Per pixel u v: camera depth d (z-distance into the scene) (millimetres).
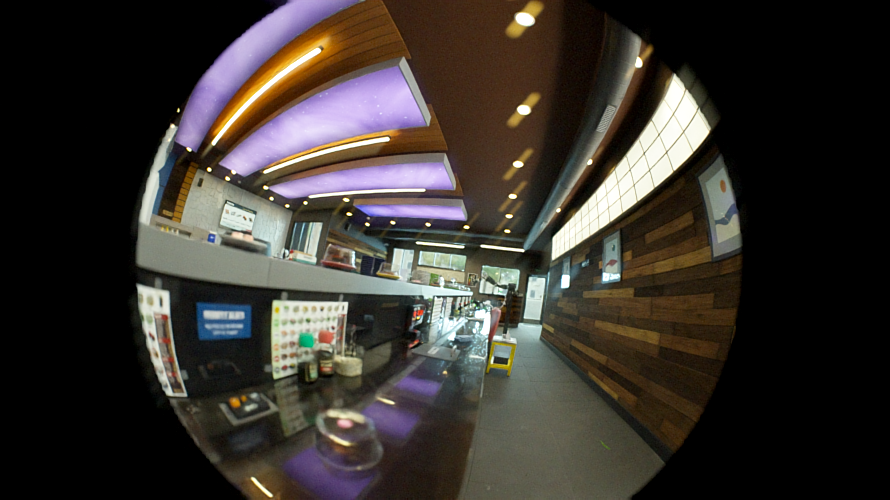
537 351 3870
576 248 3418
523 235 6466
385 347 977
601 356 1912
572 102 1415
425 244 10128
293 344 479
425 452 299
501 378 2407
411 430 371
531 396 1862
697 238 613
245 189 4532
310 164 3412
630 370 1250
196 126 937
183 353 144
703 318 479
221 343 259
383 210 5160
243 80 786
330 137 2219
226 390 237
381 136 2455
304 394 393
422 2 622
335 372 579
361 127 2054
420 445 320
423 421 416
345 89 1413
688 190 651
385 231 8097
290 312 474
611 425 997
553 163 2601
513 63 1191
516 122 2009
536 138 2191
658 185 1008
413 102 1643
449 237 7459
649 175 1136
